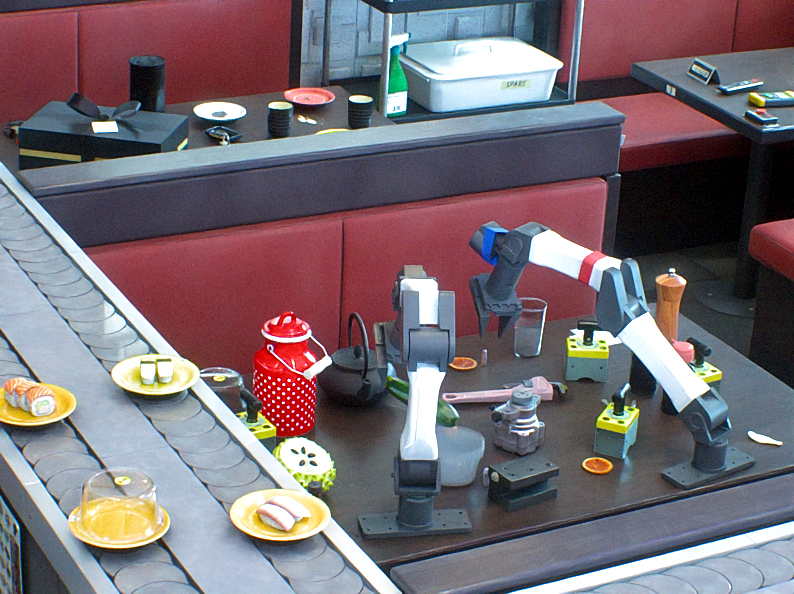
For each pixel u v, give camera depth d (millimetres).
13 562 3135
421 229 4620
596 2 6756
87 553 2851
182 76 6218
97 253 4247
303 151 4440
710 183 6877
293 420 3873
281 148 4450
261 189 4410
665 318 4259
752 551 2980
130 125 5140
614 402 3875
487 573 2842
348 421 3969
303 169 4443
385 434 3928
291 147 4460
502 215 4718
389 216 4572
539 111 4807
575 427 4005
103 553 2861
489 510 3675
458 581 2817
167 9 6109
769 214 7068
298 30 6388
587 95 6963
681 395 3821
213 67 6259
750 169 6359
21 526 3112
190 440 3198
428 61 6477
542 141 4735
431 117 6335
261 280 4458
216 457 3151
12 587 3167
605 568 2925
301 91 5828
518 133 4689
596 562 2908
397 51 6285
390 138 4556
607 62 6877
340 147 4479
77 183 4183
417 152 4574
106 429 3205
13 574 3148
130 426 3220
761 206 6390
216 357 4479
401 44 6792
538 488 3722
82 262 3829
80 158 5084
